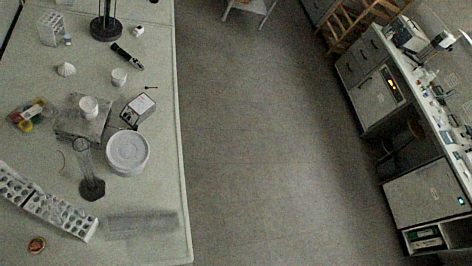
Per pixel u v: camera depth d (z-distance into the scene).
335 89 3.384
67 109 0.834
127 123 0.993
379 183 2.798
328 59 3.710
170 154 1.015
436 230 2.257
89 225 0.689
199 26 2.865
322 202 2.369
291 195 2.264
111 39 1.140
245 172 2.185
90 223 0.693
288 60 3.245
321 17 3.724
